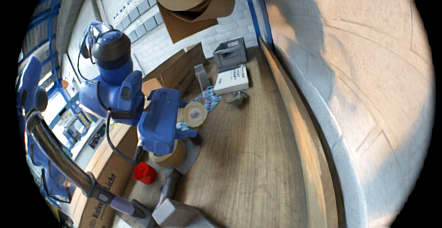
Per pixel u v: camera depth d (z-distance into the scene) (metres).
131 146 0.333
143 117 0.200
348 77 0.116
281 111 0.358
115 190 0.212
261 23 0.954
